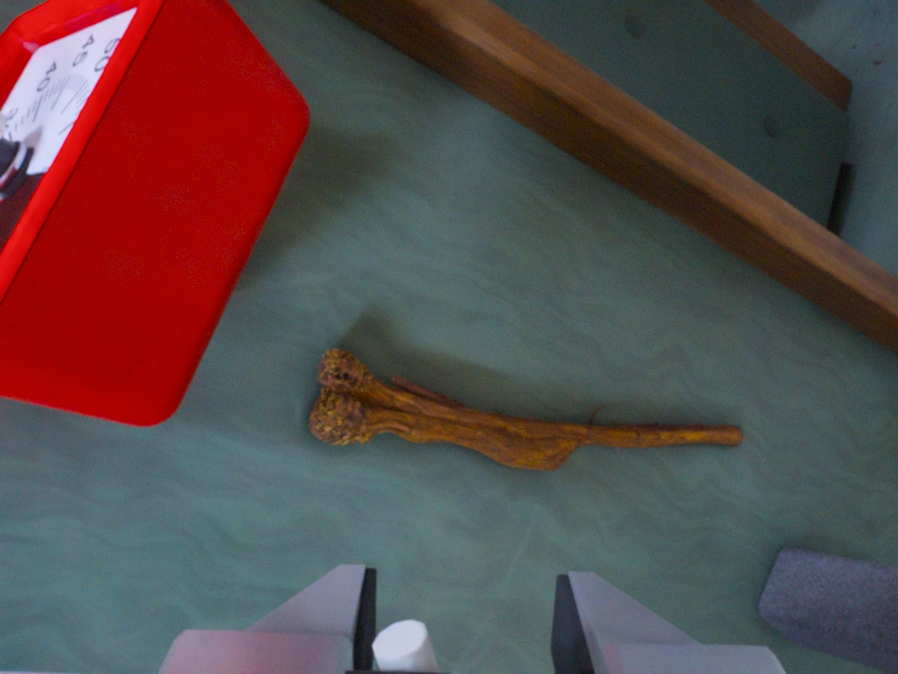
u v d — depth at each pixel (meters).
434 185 0.235
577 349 0.256
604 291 0.263
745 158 0.688
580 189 0.260
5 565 0.179
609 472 0.259
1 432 0.180
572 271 0.257
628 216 0.269
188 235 0.139
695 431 0.269
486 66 0.226
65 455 0.186
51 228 0.122
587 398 0.257
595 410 0.258
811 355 0.308
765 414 0.294
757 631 0.286
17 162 0.148
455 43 0.220
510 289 0.246
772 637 0.289
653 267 0.273
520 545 0.242
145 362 0.136
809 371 0.307
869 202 0.741
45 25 0.174
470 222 0.240
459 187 0.239
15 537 0.180
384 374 0.225
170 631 0.195
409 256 0.230
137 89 0.129
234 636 0.104
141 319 0.135
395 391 0.216
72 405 0.130
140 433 0.194
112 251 0.129
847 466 0.314
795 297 0.305
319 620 0.117
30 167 0.147
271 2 0.215
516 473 0.243
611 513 0.259
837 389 0.314
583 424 0.256
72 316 0.126
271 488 0.208
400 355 0.227
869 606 0.254
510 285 0.246
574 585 0.133
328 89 0.222
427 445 0.230
